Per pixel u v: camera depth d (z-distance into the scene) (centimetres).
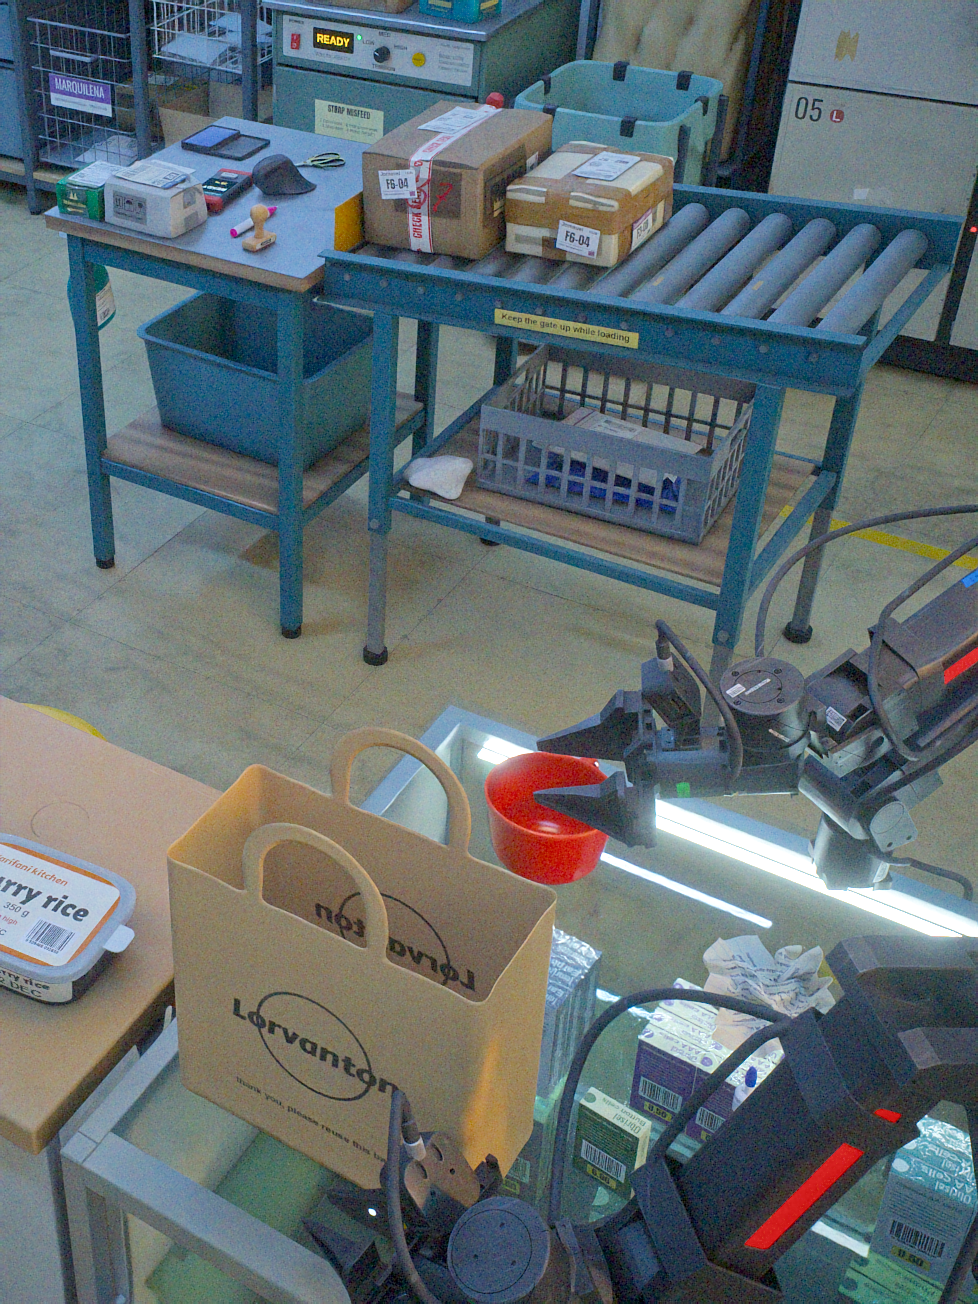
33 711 171.8
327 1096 121.2
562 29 432.3
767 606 144.8
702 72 409.2
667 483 292.7
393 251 289.8
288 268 284.9
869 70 377.1
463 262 281.7
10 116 506.1
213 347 353.8
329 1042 117.8
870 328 285.6
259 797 127.9
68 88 484.2
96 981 141.5
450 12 403.4
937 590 335.4
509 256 280.4
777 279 262.5
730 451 282.4
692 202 292.4
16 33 484.5
